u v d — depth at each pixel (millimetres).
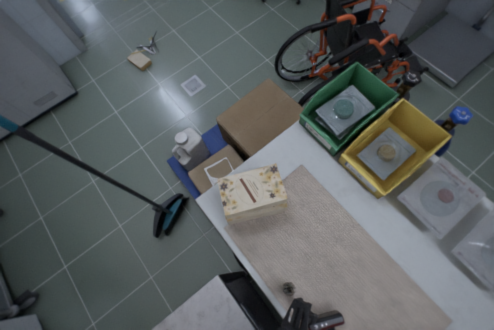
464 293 735
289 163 902
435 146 835
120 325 1563
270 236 817
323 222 822
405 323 715
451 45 2032
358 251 786
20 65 1737
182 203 1725
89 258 1711
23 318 1440
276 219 834
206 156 1735
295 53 2198
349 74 915
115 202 1834
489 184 1722
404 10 1892
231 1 2458
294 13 2357
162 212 1668
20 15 1893
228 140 1696
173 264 1666
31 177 1942
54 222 1810
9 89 1799
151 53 2283
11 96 1838
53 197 1875
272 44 2247
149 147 1970
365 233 803
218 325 718
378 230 807
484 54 1985
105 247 1729
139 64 2205
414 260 772
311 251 794
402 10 1903
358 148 901
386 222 814
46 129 2082
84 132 2052
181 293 1604
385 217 819
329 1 1396
